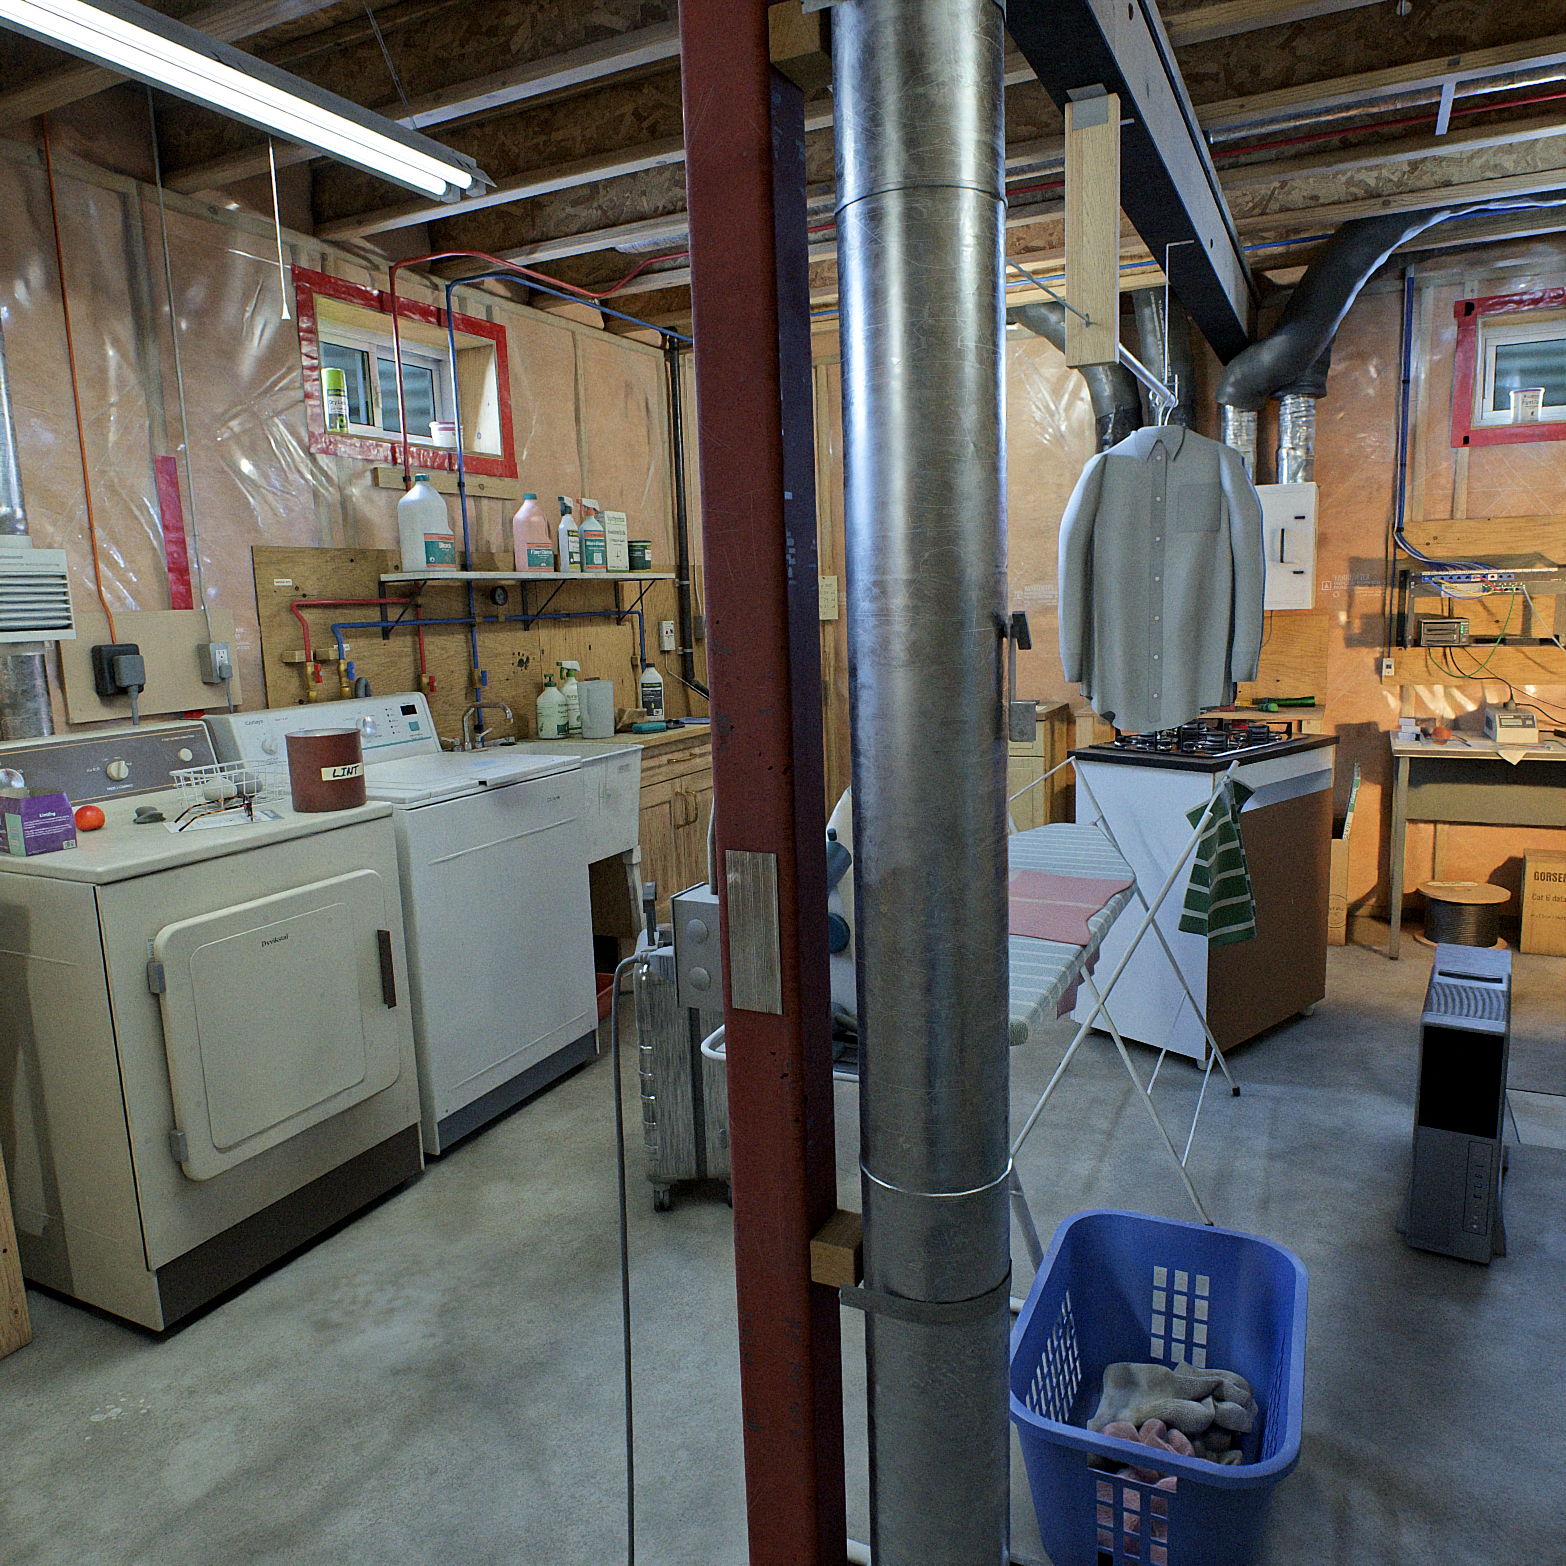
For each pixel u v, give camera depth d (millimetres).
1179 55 2729
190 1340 2138
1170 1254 1931
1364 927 4444
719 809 976
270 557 3210
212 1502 1739
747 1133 1016
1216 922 2507
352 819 2470
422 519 3452
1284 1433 1456
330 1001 2396
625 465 4762
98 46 1604
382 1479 1778
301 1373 2035
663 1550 1626
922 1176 919
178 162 2897
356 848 2489
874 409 836
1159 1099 3017
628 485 4795
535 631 4262
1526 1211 2412
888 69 791
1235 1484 1375
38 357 2626
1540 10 2413
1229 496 2728
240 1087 2208
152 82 1728
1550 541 4101
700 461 933
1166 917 3174
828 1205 1050
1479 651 4253
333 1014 2405
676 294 4489
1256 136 3108
